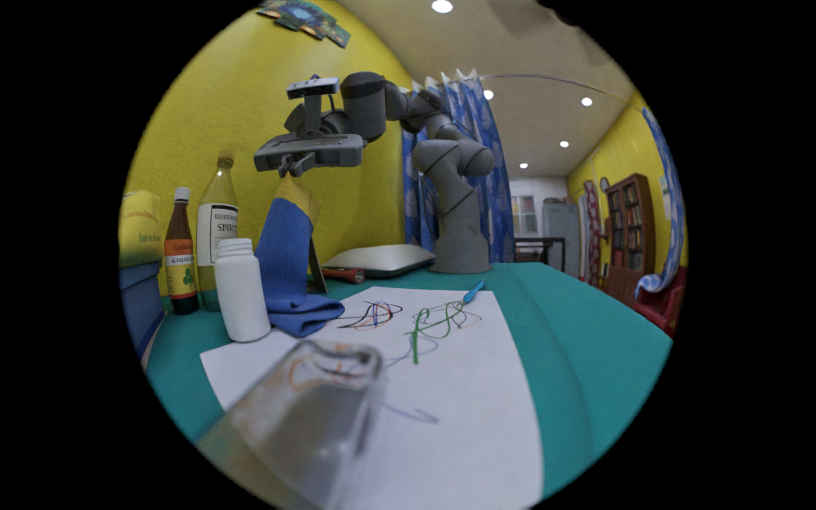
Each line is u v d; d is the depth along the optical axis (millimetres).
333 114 299
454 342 125
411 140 992
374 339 136
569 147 1877
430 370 93
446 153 421
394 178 952
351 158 242
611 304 99
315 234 517
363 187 721
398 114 464
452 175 427
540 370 69
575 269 2823
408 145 978
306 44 284
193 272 122
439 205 451
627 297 837
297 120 244
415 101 527
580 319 109
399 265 409
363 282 372
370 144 749
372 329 154
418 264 535
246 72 166
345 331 148
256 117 275
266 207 365
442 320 169
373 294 276
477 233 439
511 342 109
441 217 462
